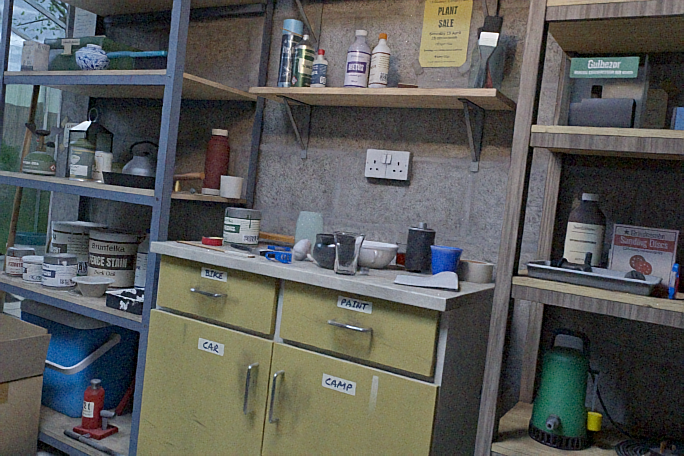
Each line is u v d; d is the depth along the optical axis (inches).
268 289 60.45
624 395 61.21
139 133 97.53
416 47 73.48
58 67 88.58
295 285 58.83
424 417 51.78
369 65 74.30
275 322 61.13
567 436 51.45
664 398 59.49
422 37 73.00
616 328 61.76
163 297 67.75
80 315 84.37
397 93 65.86
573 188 64.12
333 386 56.35
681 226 58.98
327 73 79.81
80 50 80.42
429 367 51.72
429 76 72.57
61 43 88.34
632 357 60.91
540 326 62.79
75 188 78.34
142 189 72.84
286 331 59.26
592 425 51.85
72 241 90.51
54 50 89.09
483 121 68.92
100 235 85.24
